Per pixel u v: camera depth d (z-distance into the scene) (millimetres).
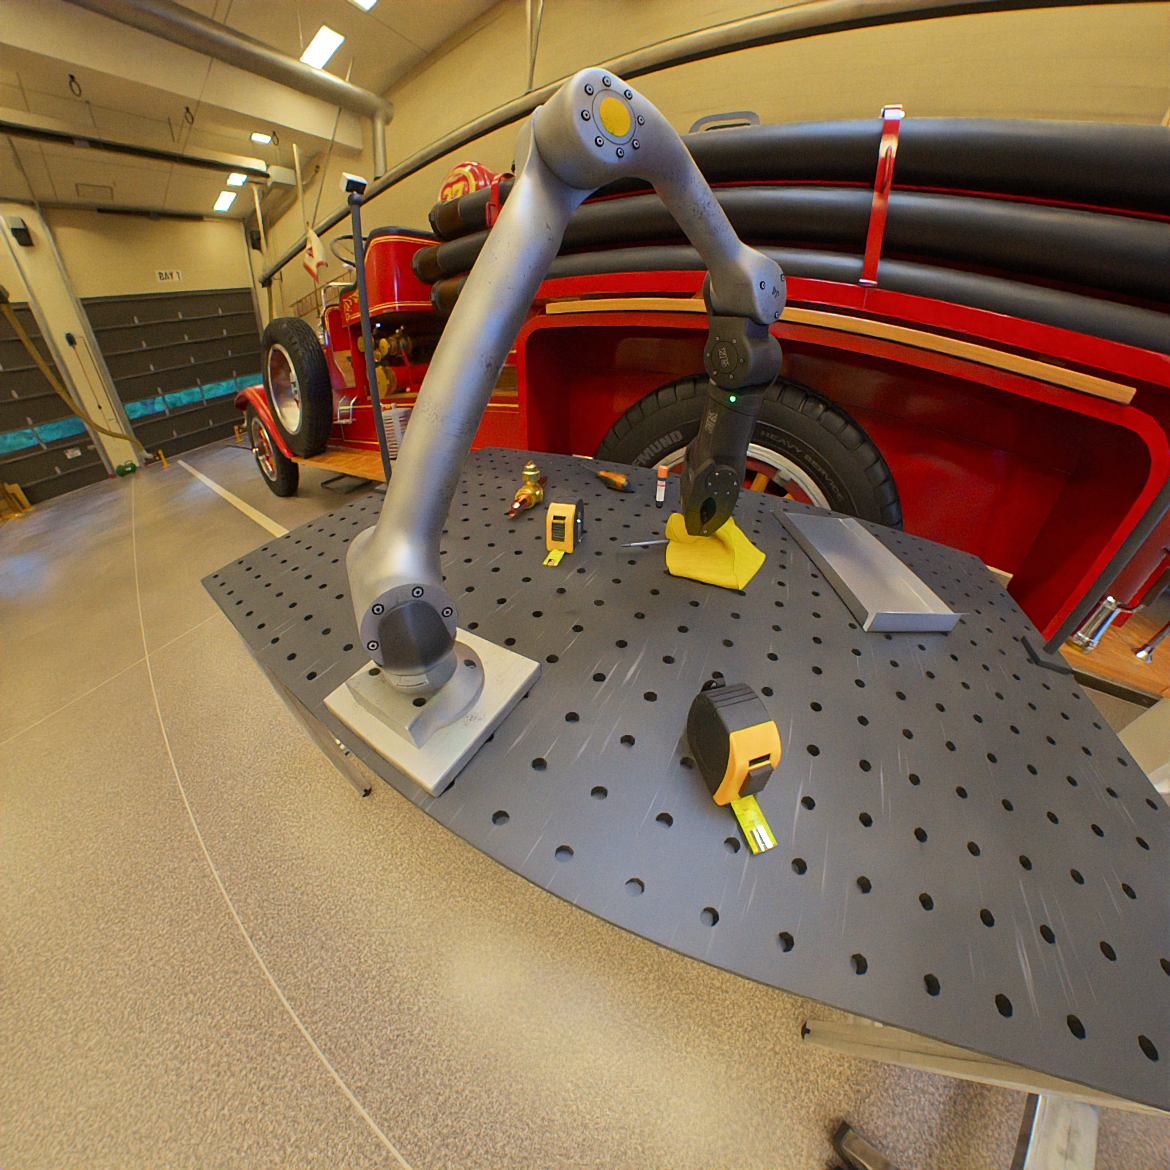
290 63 1942
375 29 2295
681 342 1043
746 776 218
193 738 940
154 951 437
